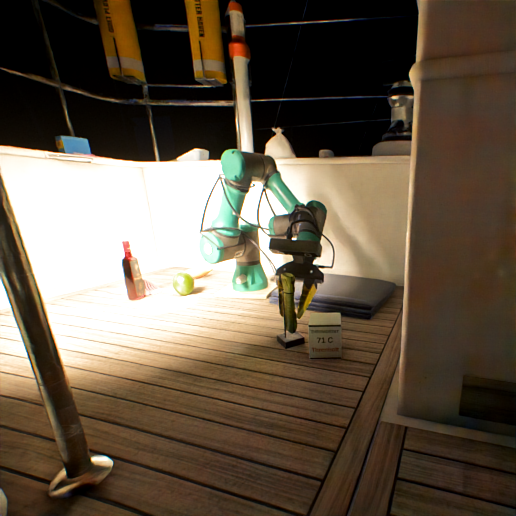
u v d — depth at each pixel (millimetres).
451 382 496
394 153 1237
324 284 1088
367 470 424
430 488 399
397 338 806
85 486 394
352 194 1232
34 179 1116
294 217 846
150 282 1174
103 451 451
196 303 1041
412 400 525
